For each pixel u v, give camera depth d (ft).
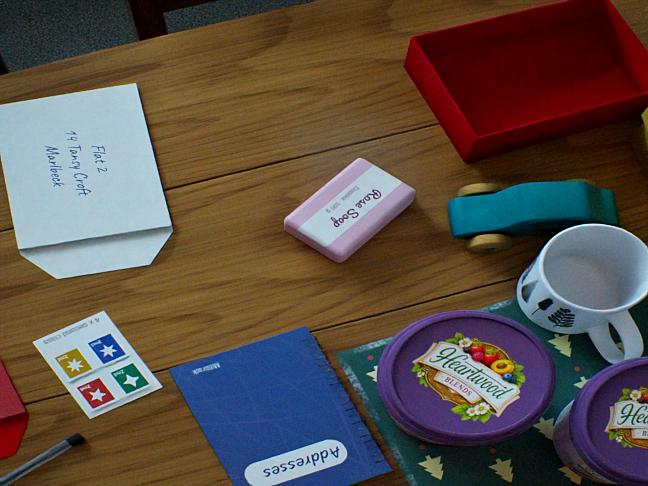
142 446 2.764
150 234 2.970
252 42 3.198
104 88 3.110
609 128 3.130
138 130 3.064
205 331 2.880
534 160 3.086
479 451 2.783
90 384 2.812
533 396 2.472
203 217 2.995
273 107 3.122
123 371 2.827
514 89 3.152
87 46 5.941
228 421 2.756
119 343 2.854
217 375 2.799
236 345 2.869
